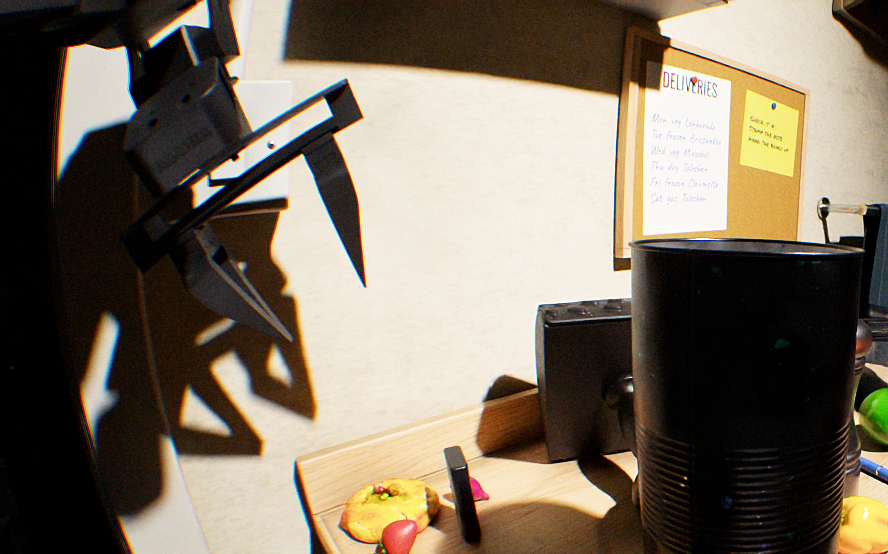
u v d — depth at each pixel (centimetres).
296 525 30.1
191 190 18.3
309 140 19.3
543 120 44.1
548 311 37.1
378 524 29.2
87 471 126.1
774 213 76.4
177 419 21.2
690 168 60.3
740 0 61.8
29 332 79.6
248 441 26.4
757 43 66.8
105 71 11.1
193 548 21.4
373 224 33.0
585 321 37.9
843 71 86.8
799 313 19.8
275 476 28.4
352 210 22.5
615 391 42.0
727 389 19.9
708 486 21.0
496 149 40.8
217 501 24.1
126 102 13.3
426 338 39.0
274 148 22.6
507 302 45.5
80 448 128.4
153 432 18.9
